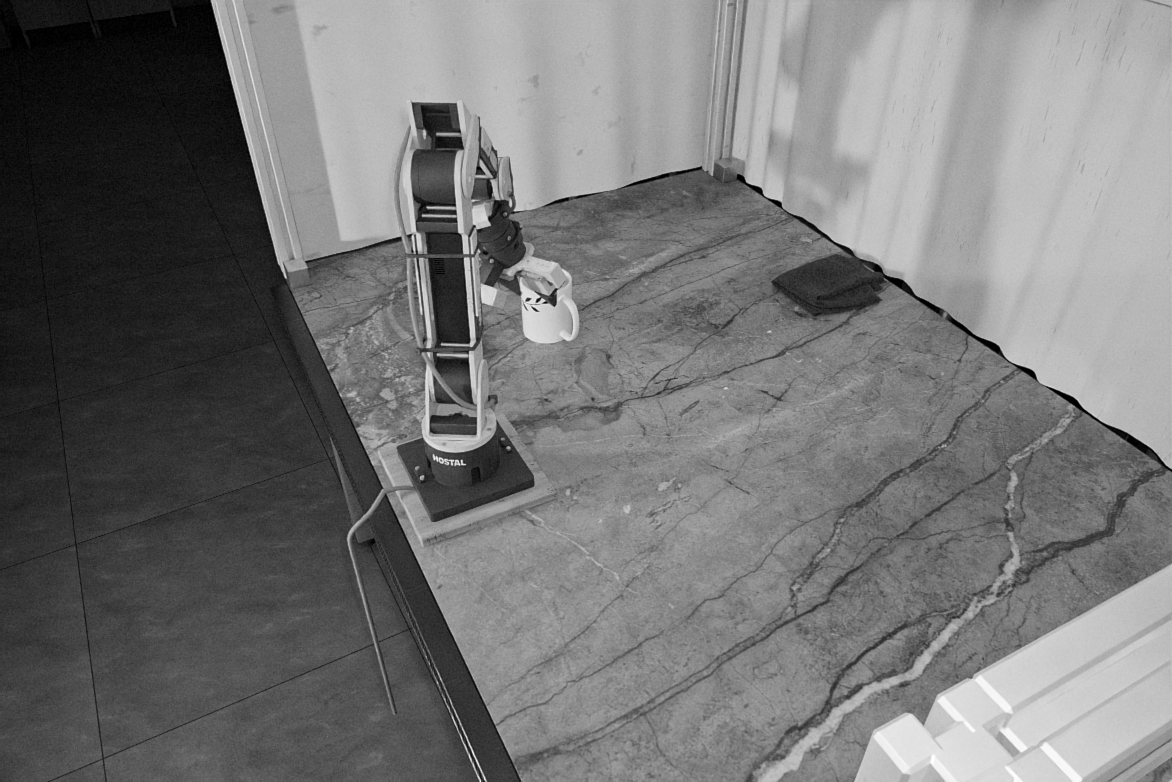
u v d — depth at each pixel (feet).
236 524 6.802
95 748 5.355
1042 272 4.169
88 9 16.067
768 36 5.477
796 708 2.968
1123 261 3.816
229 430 7.668
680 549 3.520
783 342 4.630
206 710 5.557
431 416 3.569
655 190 6.037
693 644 3.170
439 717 5.517
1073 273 4.056
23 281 9.631
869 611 3.279
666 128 6.033
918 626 3.225
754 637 3.192
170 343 8.696
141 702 5.601
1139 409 3.968
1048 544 3.530
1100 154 3.755
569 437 4.050
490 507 3.640
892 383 4.353
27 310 9.176
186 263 9.913
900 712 2.954
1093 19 3.617
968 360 4.500
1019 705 0.847
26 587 6.325
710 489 3.783
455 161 3.034
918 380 4.371
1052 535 3.568
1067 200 3.941
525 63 5.240
